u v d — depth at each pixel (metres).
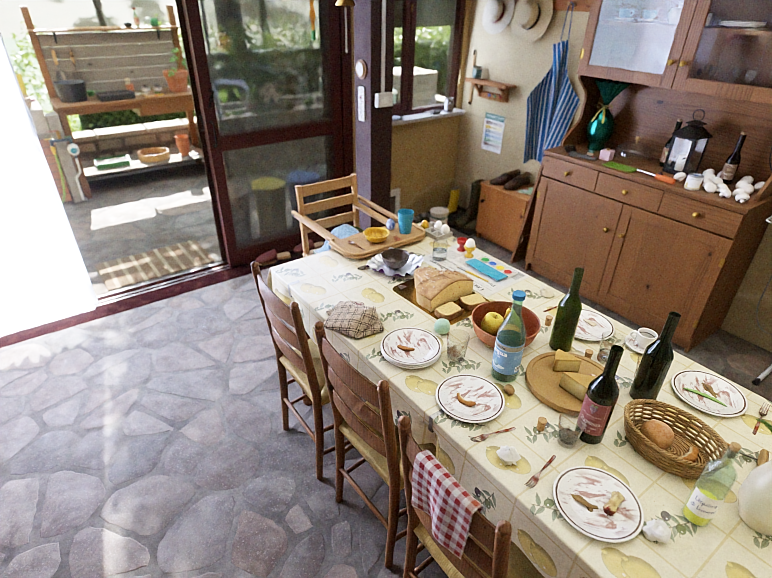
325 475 2.115
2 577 1.736
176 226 4.251
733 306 2.971
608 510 1.119
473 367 1.570
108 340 2.889
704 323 2.807
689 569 1.032
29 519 1.924
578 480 1.204
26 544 1.840
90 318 3.069
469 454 1.283
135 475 2.102
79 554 1.809
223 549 1.833
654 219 2.754
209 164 3.324
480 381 1.495
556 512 1.140
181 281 3.461
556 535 1.095
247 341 2.899
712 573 1.025
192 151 5.381
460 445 1.305
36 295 2.765
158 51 4.988
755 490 1.072
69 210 4.517
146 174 5.394
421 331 1.681
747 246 2.641
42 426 2.328
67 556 1.804
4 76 2.336
